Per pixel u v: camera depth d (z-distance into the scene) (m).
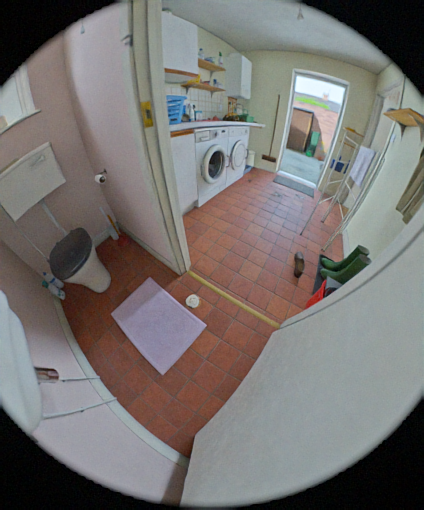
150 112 0.315
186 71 0.689
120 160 0.541
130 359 0.646
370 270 0.248
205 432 0.329
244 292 0.958
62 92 0.302
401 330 0.070
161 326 0.798
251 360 0.663
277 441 0.106
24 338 0.136
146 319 0.821
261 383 0.401
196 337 0.760
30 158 0.342
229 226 1.402
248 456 0.101
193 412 0.463
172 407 0.476
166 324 0.808
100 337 0.708
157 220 0.667
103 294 0.923
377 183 0.727
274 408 0.219
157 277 1.040
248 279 1.026
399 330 0.074
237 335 0.770
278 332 0.663
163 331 0.777
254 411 0.271
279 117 1.669
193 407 0.484
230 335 0.772
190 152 1.059
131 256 1.168
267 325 0.797
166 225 0.676
